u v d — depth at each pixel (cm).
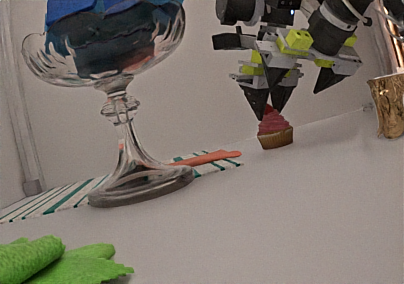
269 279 16.4
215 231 26.4
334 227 20.6
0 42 92.5
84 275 19.1
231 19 60.9
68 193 72.4
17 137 93.6
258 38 63.8
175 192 47.0
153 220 34.4
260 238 22.4
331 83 62.1
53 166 98.7
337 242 18.3
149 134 101.5
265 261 18.6
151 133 101.6
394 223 18.0
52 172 98.6
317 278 15.0
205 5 102.7
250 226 25.4
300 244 19.6
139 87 101.0
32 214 53.4
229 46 64.2
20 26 96.9
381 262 14.4
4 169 81.0
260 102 65.2
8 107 93.1
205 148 103.2
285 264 17.5
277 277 16.3
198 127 102.9
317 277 15.1
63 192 76.8
